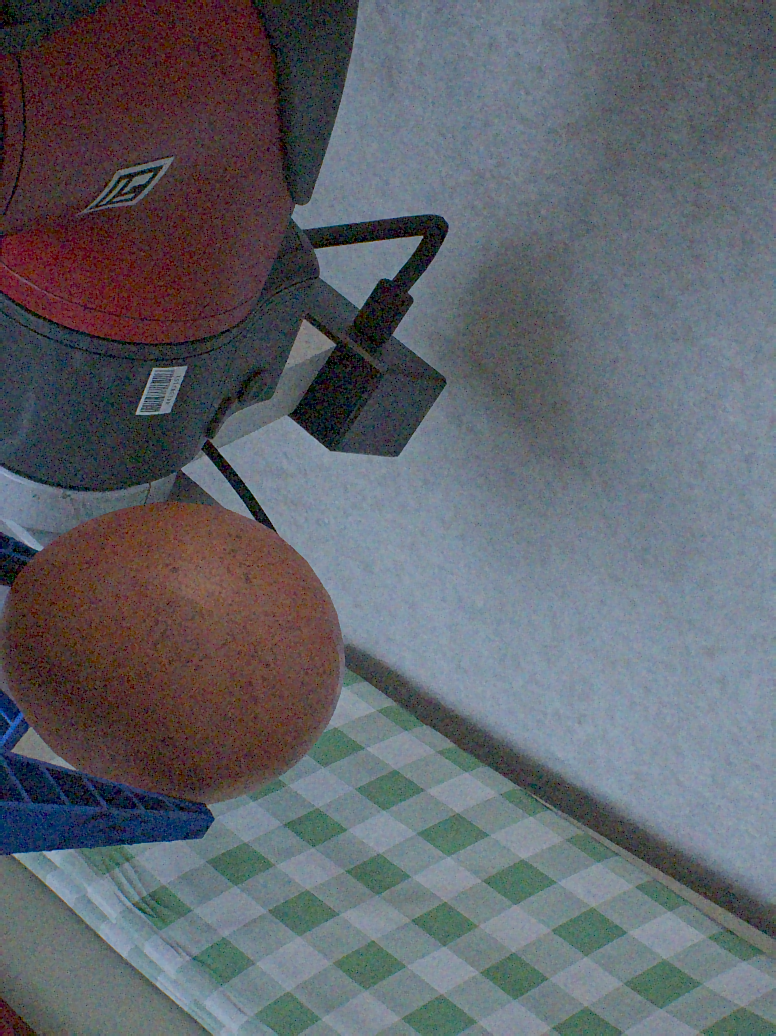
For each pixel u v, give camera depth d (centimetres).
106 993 82.0
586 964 81.6
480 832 87.6
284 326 68.1
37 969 82.9
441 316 88.5
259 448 99.3
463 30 82.7
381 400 75.2
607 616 87.8
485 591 92.2
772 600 81.6
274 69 57.1
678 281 79.6
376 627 97.9
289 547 46.7
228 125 57.1
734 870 87.7
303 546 99.5
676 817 88.9
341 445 75.1
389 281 76.6
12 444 64.3
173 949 81.6
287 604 45.0
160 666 44.2
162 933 82.2
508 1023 78.9
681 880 90.0
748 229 76.7
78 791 43.7
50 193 53.7
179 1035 80.3
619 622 87.5
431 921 83.2
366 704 94.4
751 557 81.6
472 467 90.2
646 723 88.3
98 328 61.4
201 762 44.8
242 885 84.4
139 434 64.2
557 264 83.4
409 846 86.8
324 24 57.5
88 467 64.5
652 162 78.6
